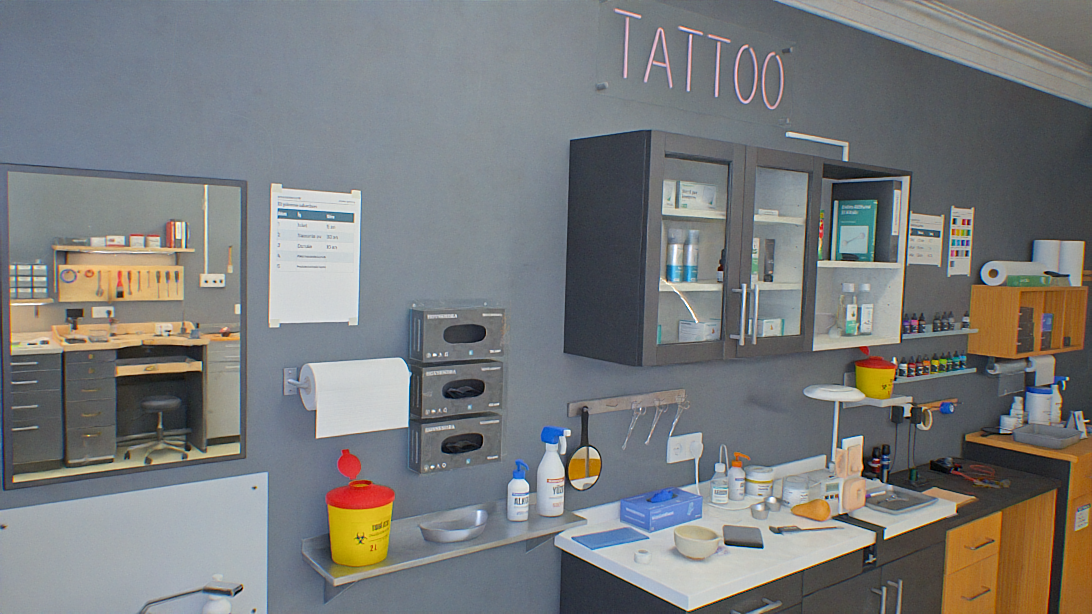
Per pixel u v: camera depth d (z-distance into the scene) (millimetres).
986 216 3842
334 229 1871
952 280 3686
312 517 1891
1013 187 3994
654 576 2048
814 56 2932
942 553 2757
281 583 1857
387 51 1919
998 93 3823
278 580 1852
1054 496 3447
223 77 1698
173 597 1599
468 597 2179
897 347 3436
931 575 2721
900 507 2665
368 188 1915
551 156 2239
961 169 3660
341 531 1795
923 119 3427
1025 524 3539
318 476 1893
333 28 1834
